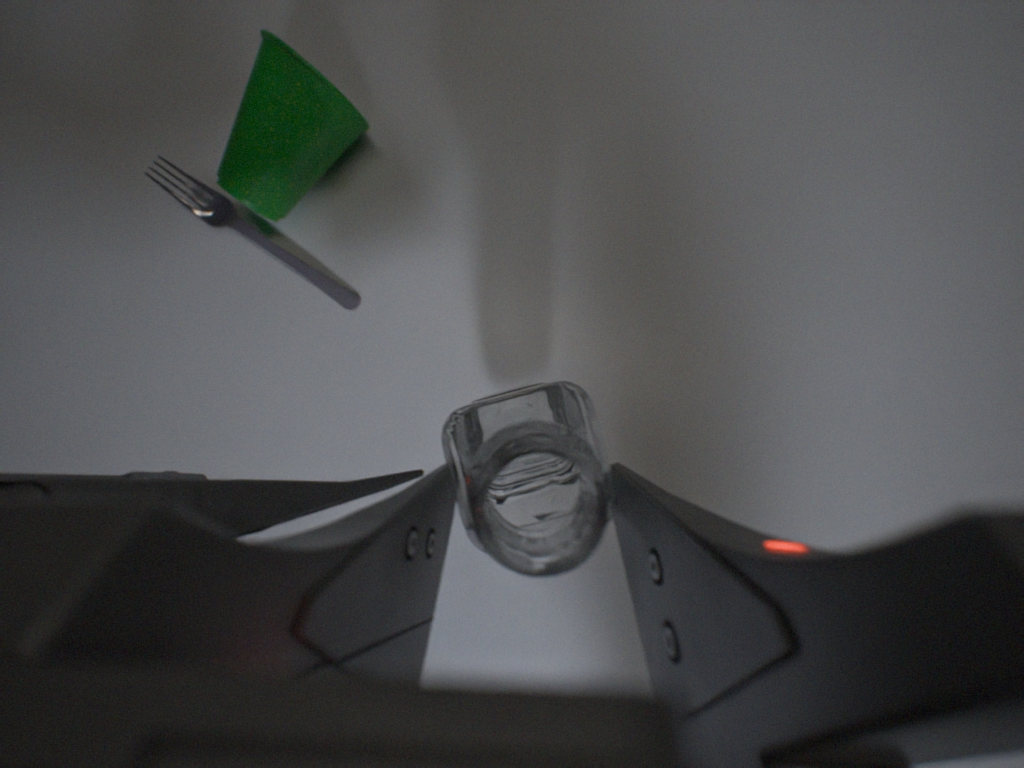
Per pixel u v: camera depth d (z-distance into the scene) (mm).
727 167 330
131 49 370
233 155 296
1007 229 313
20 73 375
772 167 328
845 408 312
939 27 327
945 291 313
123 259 356
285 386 340
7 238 364
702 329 322
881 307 315
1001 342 308
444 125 347
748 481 312
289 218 350
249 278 348
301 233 348
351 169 349
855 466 308
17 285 361
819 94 329
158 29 370
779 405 315
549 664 312
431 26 354
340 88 355
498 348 331
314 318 342
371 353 337
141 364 349
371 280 341
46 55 375
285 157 298
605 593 313
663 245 329
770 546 66
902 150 322
